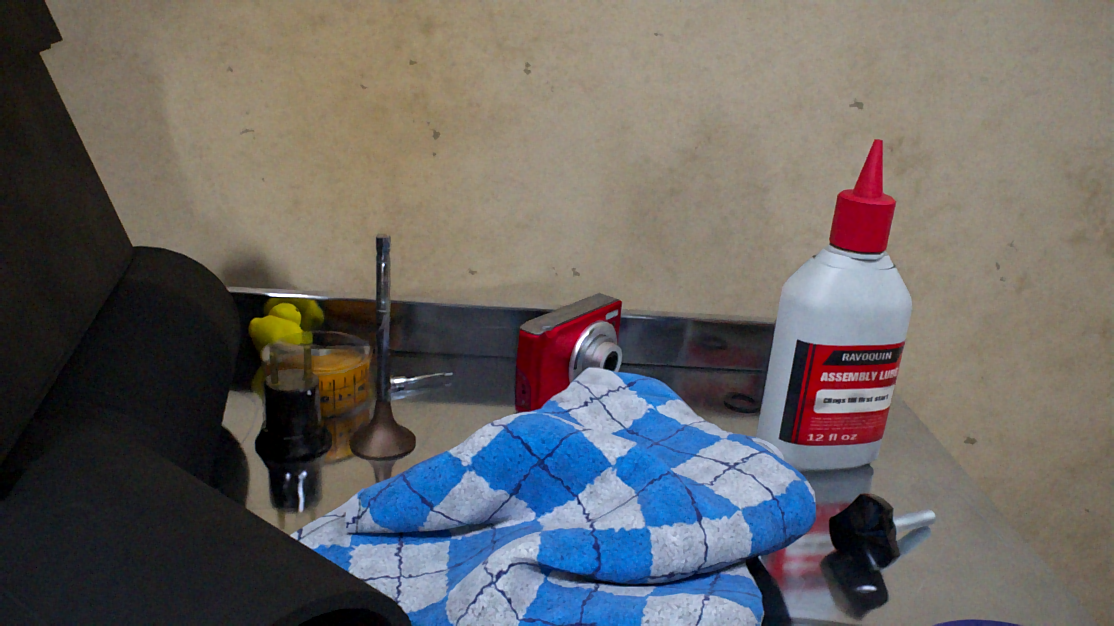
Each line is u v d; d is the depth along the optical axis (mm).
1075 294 692
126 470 288
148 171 629
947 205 661
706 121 631
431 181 639
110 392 347
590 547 356
